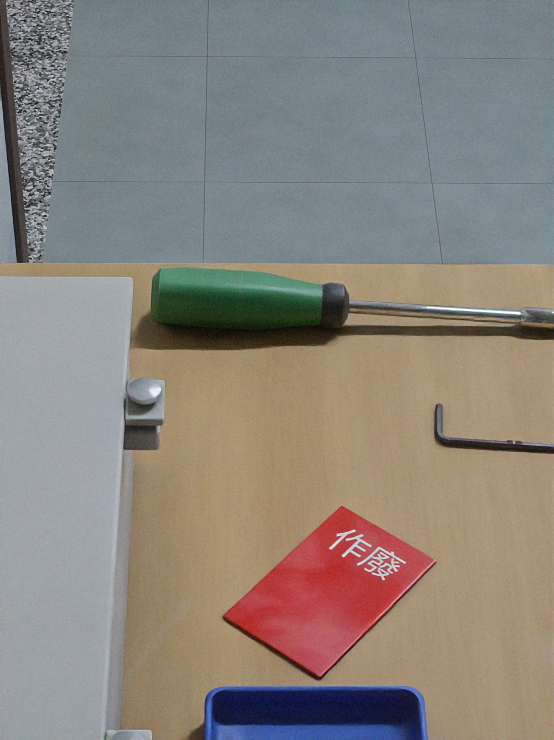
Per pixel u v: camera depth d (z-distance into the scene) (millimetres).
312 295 949
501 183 2492
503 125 2590
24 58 2690
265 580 835
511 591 835
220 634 814
